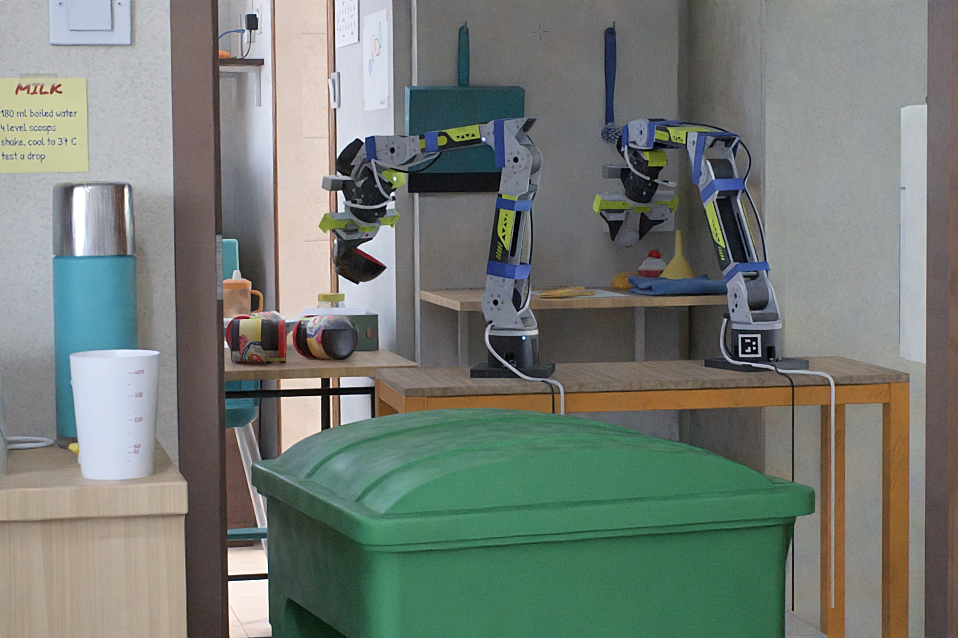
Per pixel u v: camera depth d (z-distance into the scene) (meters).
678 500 2.395
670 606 2.415
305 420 6.531
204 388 2.429
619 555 2.391
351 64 5.194
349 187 4.223
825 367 4.173
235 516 6.570
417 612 2.315
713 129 4.381
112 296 2.285
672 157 4.786
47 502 2.035
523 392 3.913
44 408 2.396
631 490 2.405
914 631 4.539
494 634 2.347
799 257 4.429
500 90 4.633
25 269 2.382
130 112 2.395
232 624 5.482
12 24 2.362
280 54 6.442
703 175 4.267
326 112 6.483
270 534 2.701
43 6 2.367
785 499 2.438
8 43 2.362
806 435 4.458
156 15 2.394
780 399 4.003
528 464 2.362
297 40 6.450
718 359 4.194
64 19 2.364
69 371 2.290
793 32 4.394
